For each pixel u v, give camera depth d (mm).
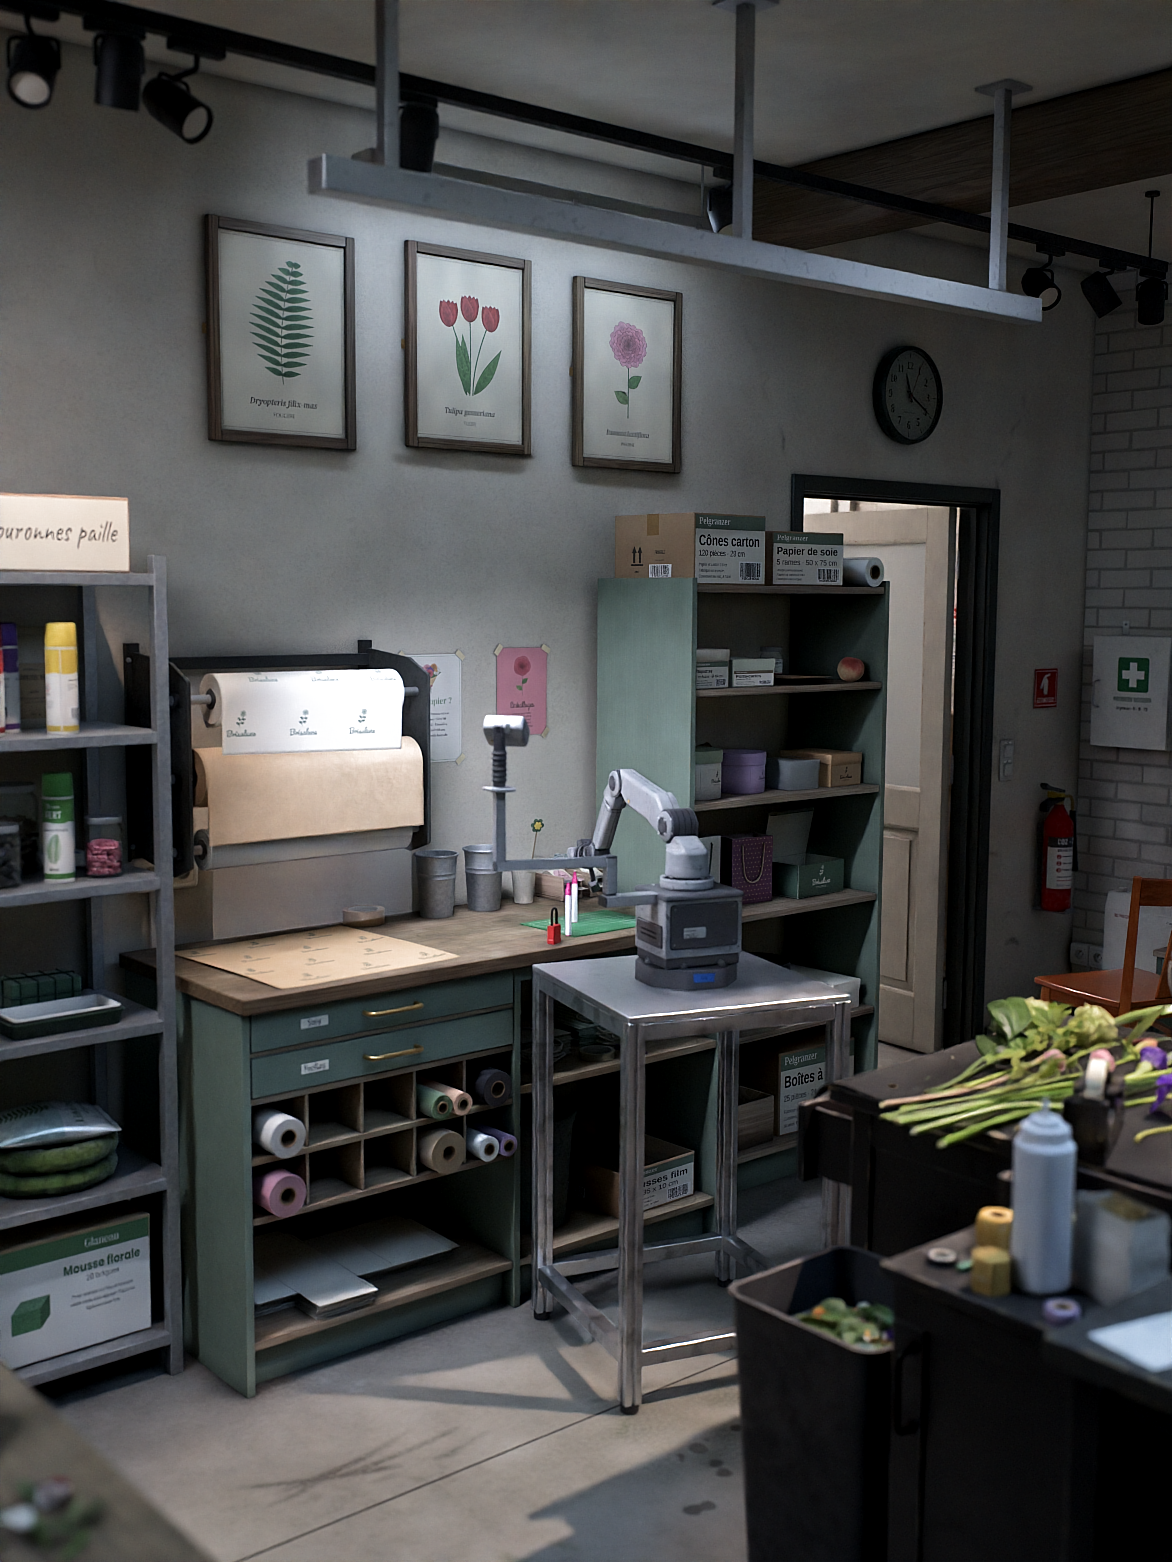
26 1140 3569
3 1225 3461
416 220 4389
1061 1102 2875
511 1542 3092
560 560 4803
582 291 4740
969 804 6222
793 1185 4980
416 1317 3979
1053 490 6324
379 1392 3672
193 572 4064
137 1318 3732
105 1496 1579
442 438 4477
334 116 4206
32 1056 3906
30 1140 3573
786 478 5378
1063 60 3848
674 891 3746
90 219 3823
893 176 4524
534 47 3776
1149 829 6376
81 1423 3528
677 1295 4191
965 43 3734
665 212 4517
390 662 4291
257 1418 3553
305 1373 3760
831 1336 2562
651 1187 4444
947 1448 2377
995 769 6240
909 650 6360
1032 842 6435
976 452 6002
